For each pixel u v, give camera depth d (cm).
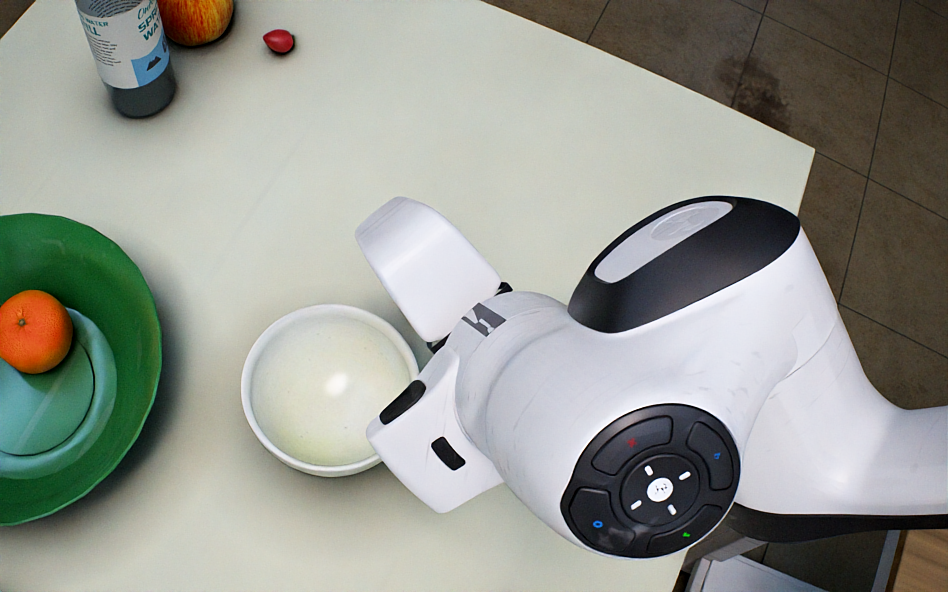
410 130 77.3
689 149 79.9
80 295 65.2
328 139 76.0
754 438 38.8
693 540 34.3
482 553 62.9
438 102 78.9
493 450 39.1
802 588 124.0
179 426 64.2
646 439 32.2
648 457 32.6
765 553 141.0
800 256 37.0
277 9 81.7
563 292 72.3
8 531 59.2
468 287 50.7
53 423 62.0
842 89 186.3
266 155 74.7
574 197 76.2
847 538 143.4
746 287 36.0
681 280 36.4
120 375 63.7
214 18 75.6
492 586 62.0
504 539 63.5
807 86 185.1
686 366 33.9
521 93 80.4
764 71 185.2
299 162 74.7
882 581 69.3
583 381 34.8
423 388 46.1
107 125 74.4
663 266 36.8
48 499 56.1
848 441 39.0
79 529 60.0
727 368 34.3
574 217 75.4
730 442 33.1
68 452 61.3
